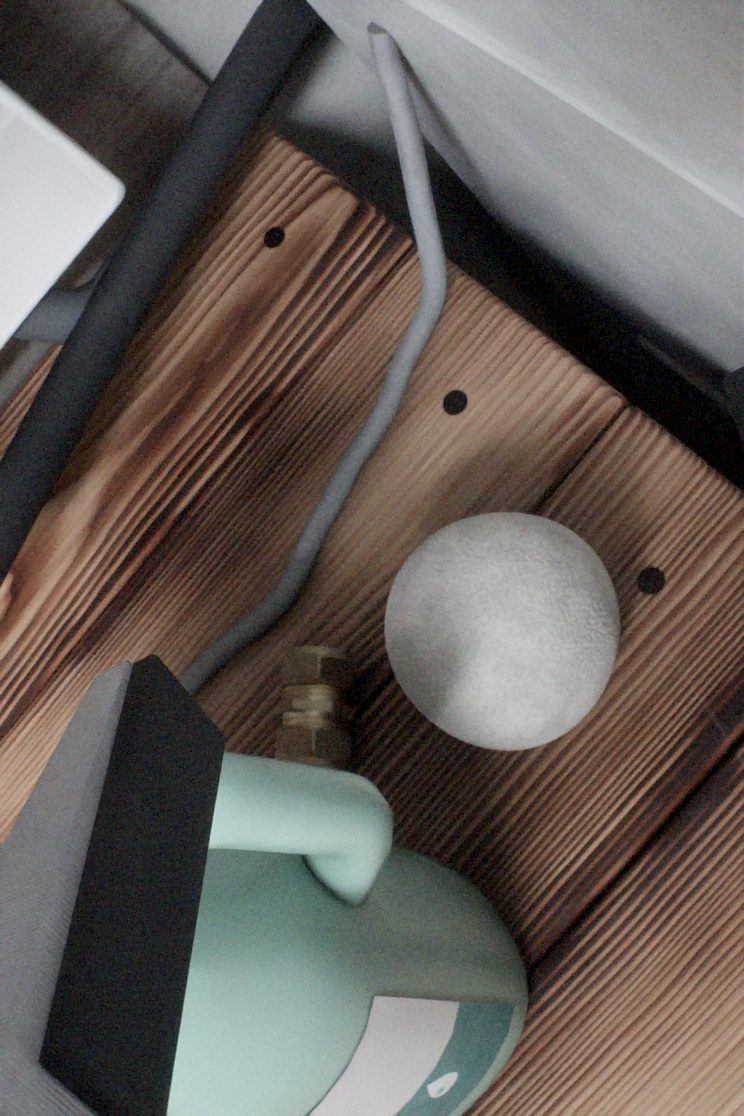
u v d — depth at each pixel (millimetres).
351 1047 350
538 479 488
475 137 485
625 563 468
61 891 83
